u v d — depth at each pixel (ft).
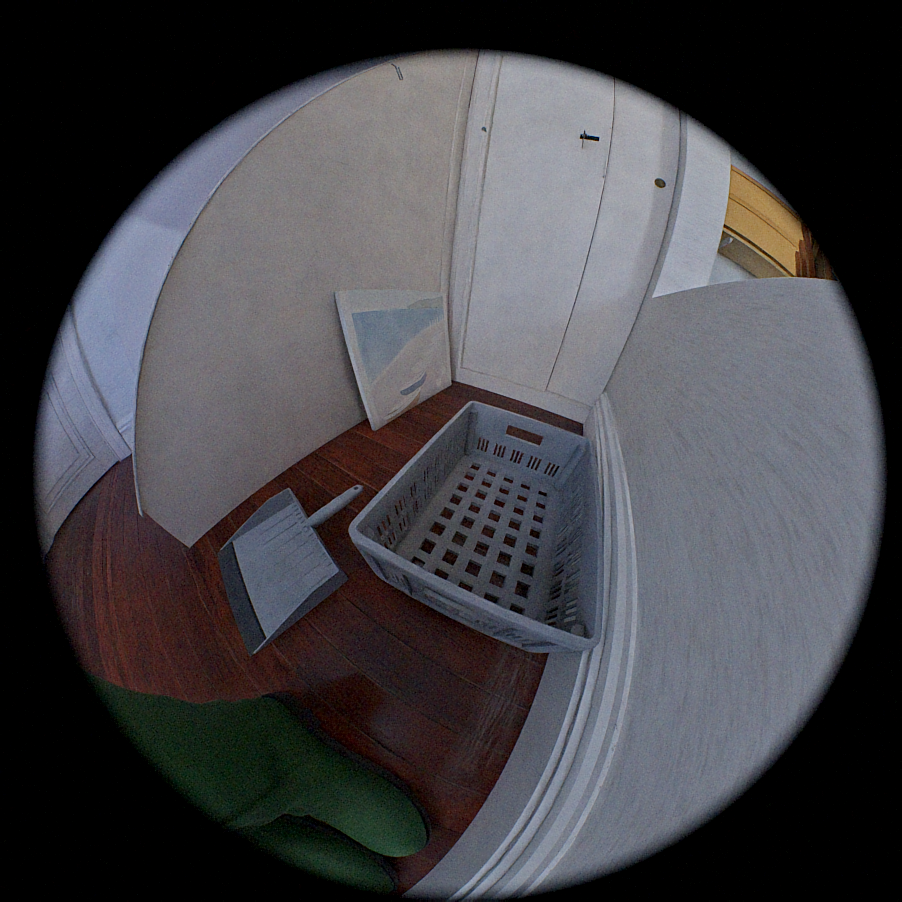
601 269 1.624
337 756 0.414
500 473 1.764
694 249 0.846
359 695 0.676
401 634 0.907
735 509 0.355
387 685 0.730
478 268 2.149
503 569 1.173
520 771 0.416
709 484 0.485
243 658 0.636
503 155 1.057
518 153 0.992
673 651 0.352
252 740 0.233
